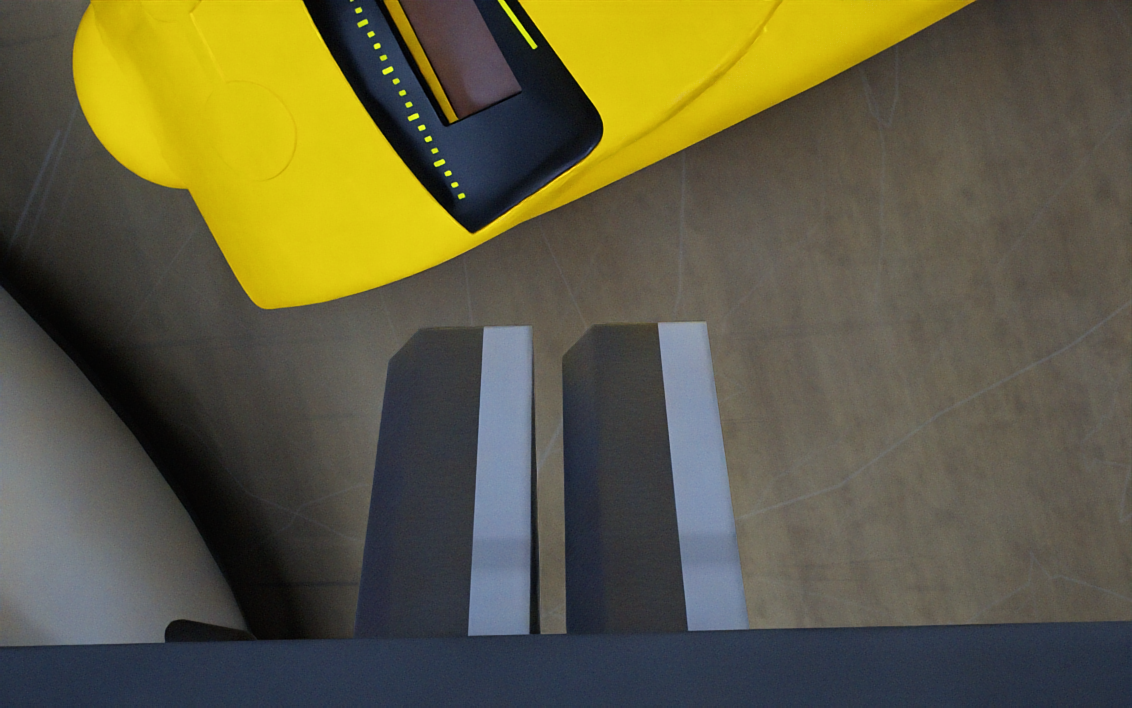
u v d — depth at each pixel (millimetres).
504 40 278
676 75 271
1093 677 122
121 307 365
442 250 293
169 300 360
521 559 156
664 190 315
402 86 286
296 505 362
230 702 122
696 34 268
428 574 154
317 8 288
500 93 284
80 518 320
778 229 309
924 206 299
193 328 360
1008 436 304
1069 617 308
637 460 167
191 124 308
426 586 153
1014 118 289
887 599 320
